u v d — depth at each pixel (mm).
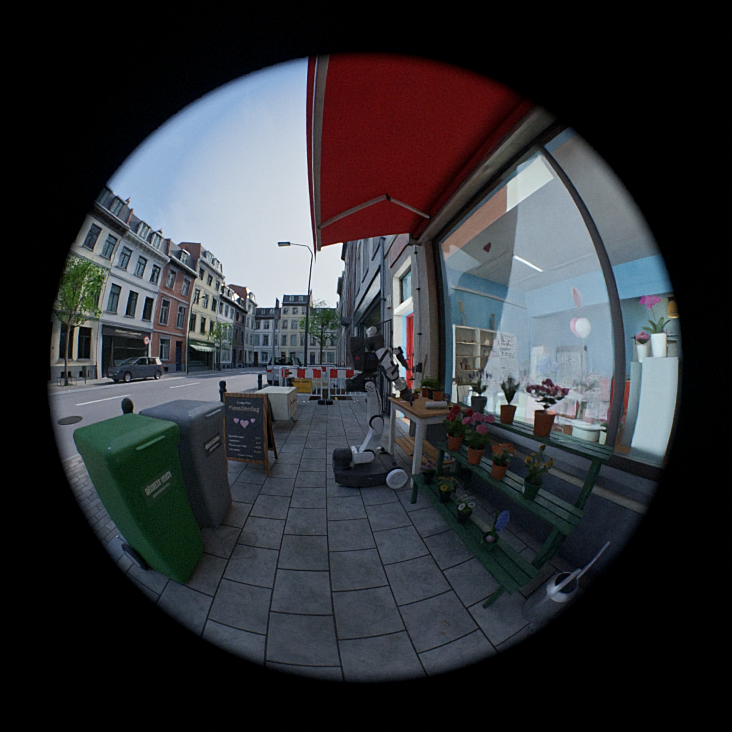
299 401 5664
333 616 395
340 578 654
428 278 2518
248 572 560
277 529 988
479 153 855
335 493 1530
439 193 1596
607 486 327
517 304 4863
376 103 446
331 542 944
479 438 1040
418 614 390
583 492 382
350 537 1003
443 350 2486
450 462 1667
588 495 401
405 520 1170
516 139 505
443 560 739
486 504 1194
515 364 4630
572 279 3075
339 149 844
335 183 1224
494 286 4740
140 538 219
